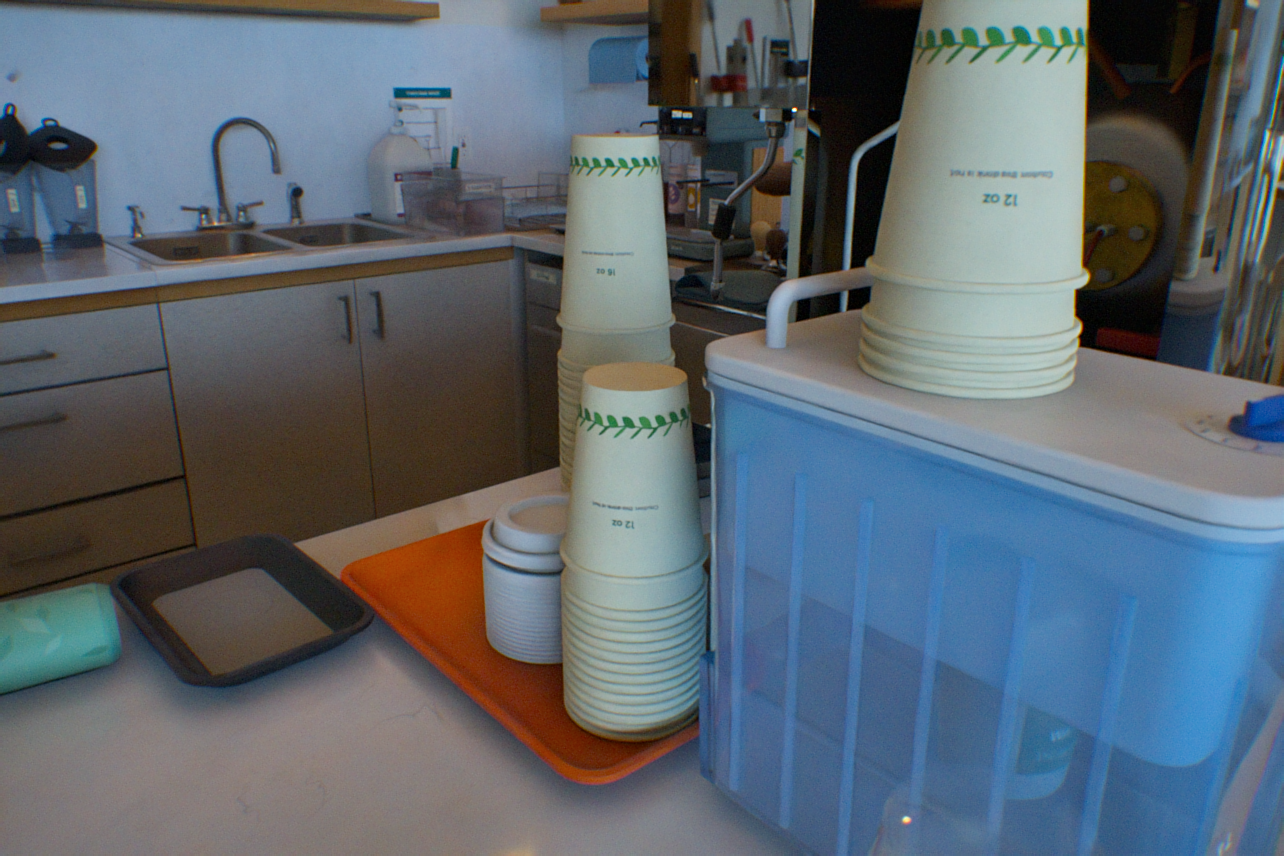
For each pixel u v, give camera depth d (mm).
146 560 2246
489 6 3127
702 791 548
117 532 2190
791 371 424
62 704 624
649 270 698
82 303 2032
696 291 949
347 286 2398
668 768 567
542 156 3379
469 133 3172
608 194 677
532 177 3374
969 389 386
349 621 704
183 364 2193
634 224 685
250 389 2305
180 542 2287
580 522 559
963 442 360
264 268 2237
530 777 559
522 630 659
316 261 2311
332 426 2463
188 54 2591
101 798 541
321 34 2799
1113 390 399
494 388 2754
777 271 2055
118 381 2114
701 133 2134
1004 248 371
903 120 394
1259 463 321
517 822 525
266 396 2334
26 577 2091
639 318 701
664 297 716
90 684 645
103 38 2458
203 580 772
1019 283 373
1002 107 361
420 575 784
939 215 378
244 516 2372
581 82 3284
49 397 2035
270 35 2711
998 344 379
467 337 2655
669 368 572
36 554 2062
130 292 2086
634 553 548
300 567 768
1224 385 406
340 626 704
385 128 2991
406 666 666
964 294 380
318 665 667
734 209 856
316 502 2486
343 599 717
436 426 2661
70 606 639
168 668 663
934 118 375
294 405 2385
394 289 2481
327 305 2377
